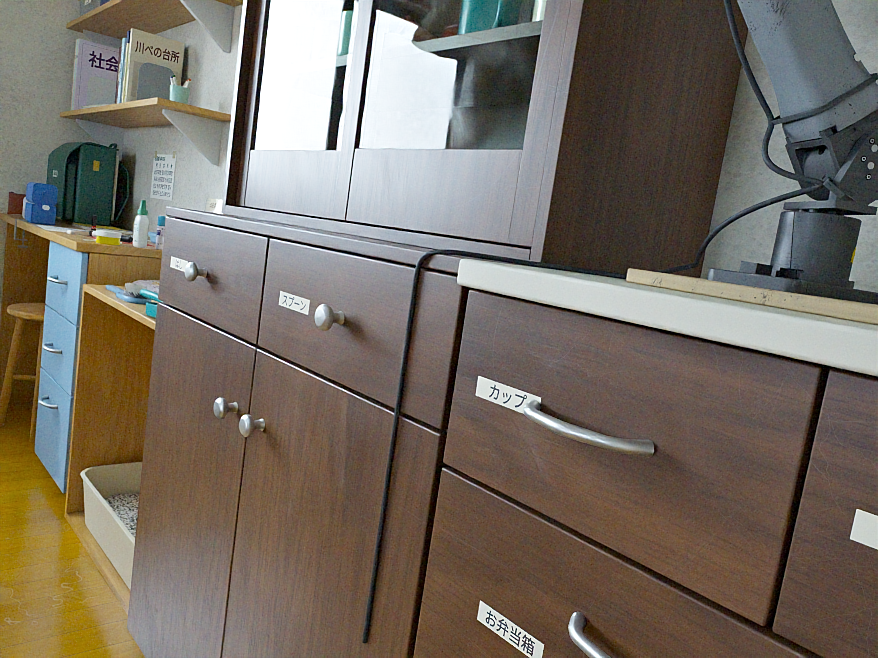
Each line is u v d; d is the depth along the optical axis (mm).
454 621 653
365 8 967
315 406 846
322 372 836
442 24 1306
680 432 486
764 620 441
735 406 458
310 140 1369
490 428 624
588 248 761
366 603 758
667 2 766
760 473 445
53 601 1492
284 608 889
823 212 603
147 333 1909
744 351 455
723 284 554
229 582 1011
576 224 741
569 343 561
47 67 2634
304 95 1343
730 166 900
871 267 776
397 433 724
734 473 457
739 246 889
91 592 1545
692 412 480
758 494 445
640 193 801
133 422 1931
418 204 871
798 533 426
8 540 1713
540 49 727
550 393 574
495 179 772
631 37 739
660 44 772
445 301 674
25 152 2642
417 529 696
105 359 1853
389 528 731
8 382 2446
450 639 657
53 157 2592
